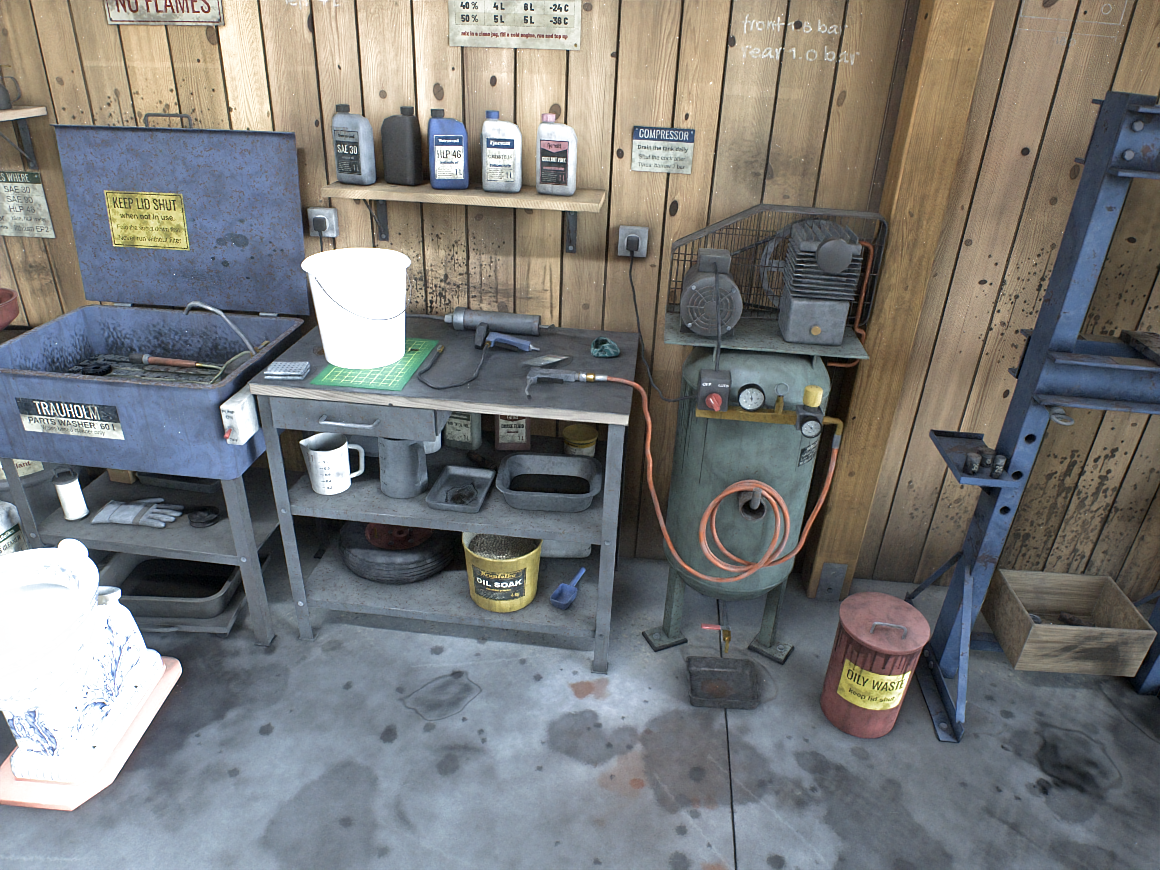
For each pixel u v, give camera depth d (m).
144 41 2.131
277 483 2.081
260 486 2.495
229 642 2.319
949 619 2.235
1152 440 2.371
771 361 1.931
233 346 2.399
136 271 2.356
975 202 2.105
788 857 1.774
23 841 1.706
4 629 1.807
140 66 2.164
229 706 2.100
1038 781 1.979
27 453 2.058
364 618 2.445
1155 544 2.546
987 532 2.052
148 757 1.935
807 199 2.153
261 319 2.345
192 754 1.952
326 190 2.069
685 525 2.176
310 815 1.818
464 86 2.108
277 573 2.623
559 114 2.116
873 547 2.665
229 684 2.170
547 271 2.329
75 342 2.349
